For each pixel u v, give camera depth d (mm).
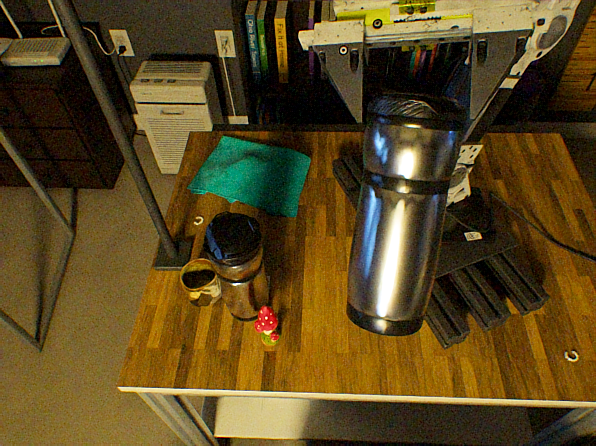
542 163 983
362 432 1138
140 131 2224
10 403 1435
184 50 1890
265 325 696
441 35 378
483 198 927
